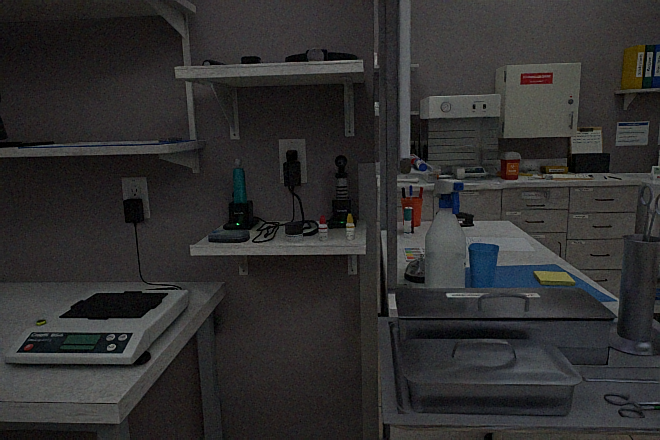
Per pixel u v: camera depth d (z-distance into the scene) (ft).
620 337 2.630
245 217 4.068
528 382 1.991
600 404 2.117
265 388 4.671
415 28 11.045
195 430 4.814
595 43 10.833
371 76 4.054
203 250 3.481
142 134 4.288
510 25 10.889
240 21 4.046
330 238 3.644
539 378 2.016
